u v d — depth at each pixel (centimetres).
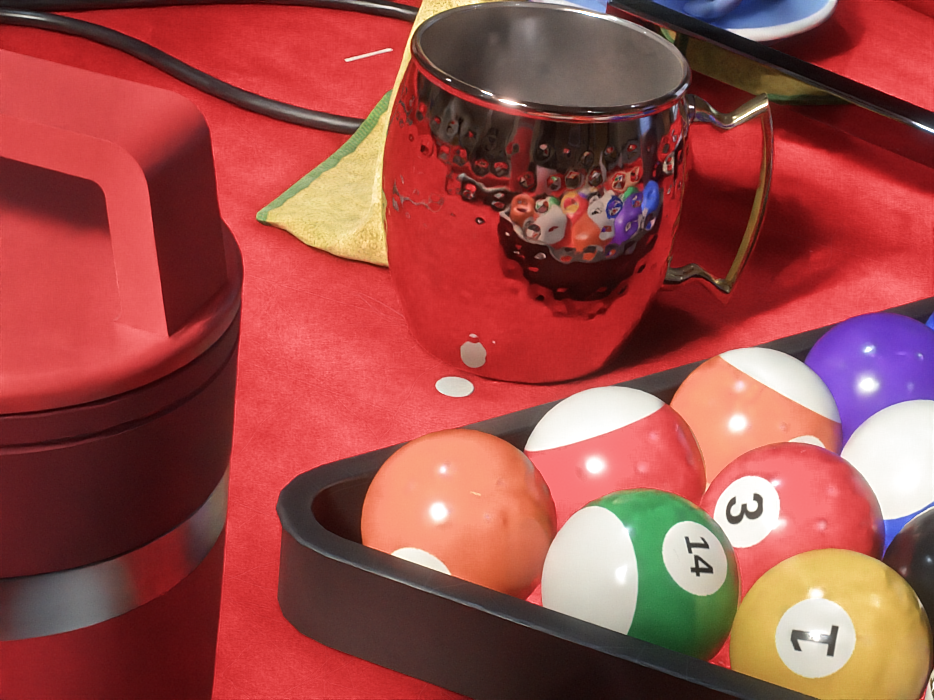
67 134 32.5
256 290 77.5
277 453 69.2
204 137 34.2
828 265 86.0
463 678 60.4
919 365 70.6
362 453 70.0
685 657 58.6
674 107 72.7
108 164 32.6
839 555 60.0
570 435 64.2
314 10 99.5
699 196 89.3
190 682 37.2
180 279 33.8
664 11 92.4
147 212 32.8
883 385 70.2
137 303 33.4
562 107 69.9
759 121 96.5
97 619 34.4
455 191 71.0
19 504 32.7
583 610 59.6
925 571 62.0
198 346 34.0
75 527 33.4
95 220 36.3
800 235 87.8
